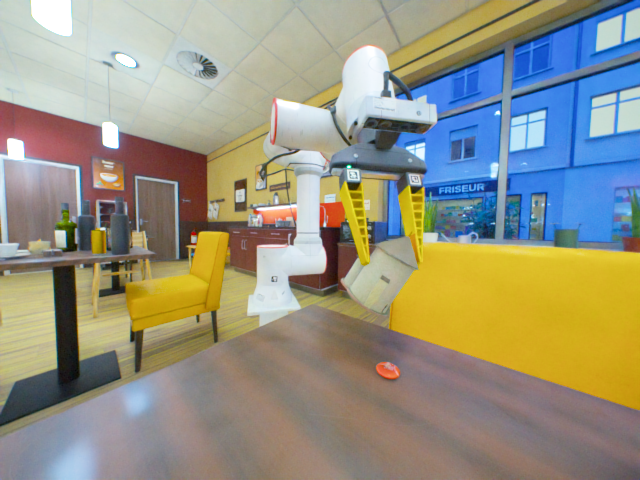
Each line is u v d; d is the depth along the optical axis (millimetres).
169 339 1599
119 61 2591
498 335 562
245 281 3334
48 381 1140
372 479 127
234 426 160
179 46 2368
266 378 211
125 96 3295
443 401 186
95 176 4271
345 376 216
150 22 2092
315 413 172
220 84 2989
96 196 4307
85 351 1434
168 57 2525
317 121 373
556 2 1595
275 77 2836
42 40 2312
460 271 634
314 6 1921
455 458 140
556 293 512
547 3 1626
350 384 205
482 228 3409
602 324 461
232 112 3717
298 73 2757
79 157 4109
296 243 774
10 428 887
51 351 1429
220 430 157
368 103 225
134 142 4733
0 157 3459
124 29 2170
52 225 3951
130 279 3201
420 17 2008
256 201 4361
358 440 151
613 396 435
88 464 133
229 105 3504
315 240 766
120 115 3866
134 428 158
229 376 214
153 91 3165
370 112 224
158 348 1480
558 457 141
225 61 2573
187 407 176
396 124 239
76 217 4178
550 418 170
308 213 764
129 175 4689
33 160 3697
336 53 2435
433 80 2319
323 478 128
